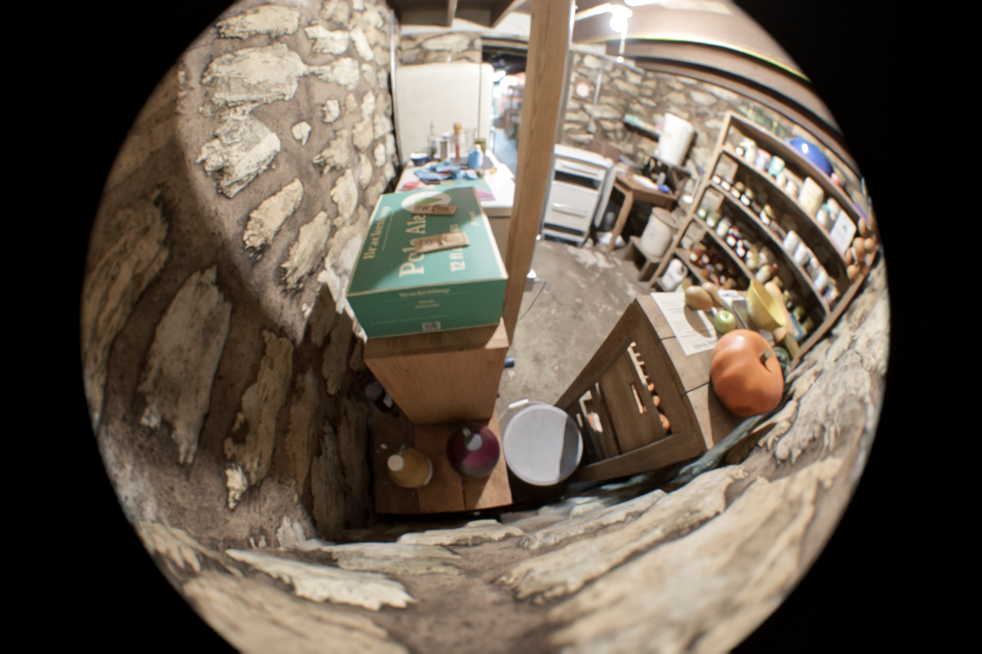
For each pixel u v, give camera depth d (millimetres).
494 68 3825
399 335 460
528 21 1060
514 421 874
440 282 374
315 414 520
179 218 127
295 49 207
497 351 465
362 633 57
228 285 267
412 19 940
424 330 461
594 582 115
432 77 1088
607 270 2055
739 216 1107
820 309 471
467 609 131
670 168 1464
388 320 420
